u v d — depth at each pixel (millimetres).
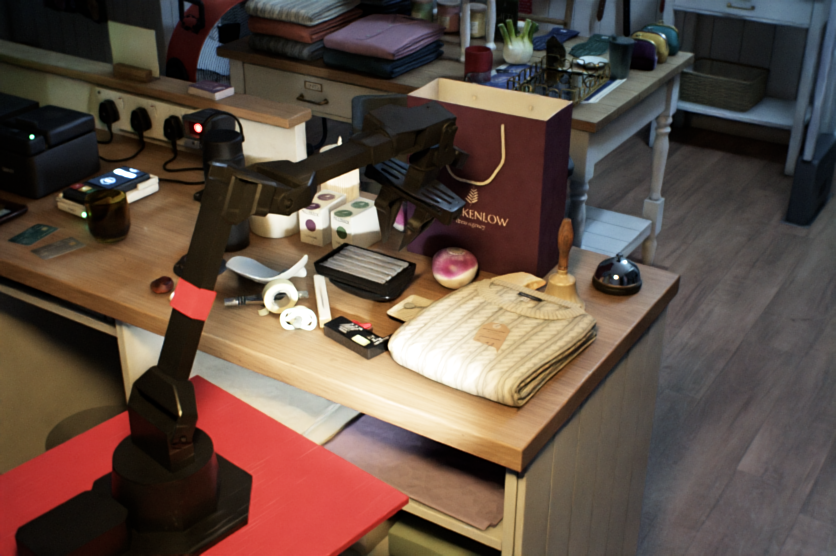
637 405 1927
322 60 3556
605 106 3149
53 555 1217
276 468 1441
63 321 2582
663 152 3741
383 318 1789
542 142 1769
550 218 1880
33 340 2518
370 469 1748
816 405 3176
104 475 1414
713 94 4814
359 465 1757
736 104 4772
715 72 5015
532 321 1682
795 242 4132
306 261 1822
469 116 1820
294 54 3540
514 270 1901
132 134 2527
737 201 4471
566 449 1653
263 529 1335
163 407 1291
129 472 1303
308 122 5318
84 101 2573
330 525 1341
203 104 2321
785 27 4843
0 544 1312
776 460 2947
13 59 2611
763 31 4903
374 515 1357
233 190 1245
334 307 1822
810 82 4511
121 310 1845
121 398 2825
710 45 5063
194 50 4408
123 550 1282
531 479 1554
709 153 4946
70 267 1952
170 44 4530
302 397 1923
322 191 2064
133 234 2072
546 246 1895
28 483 1414
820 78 4002
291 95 3641
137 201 2209
